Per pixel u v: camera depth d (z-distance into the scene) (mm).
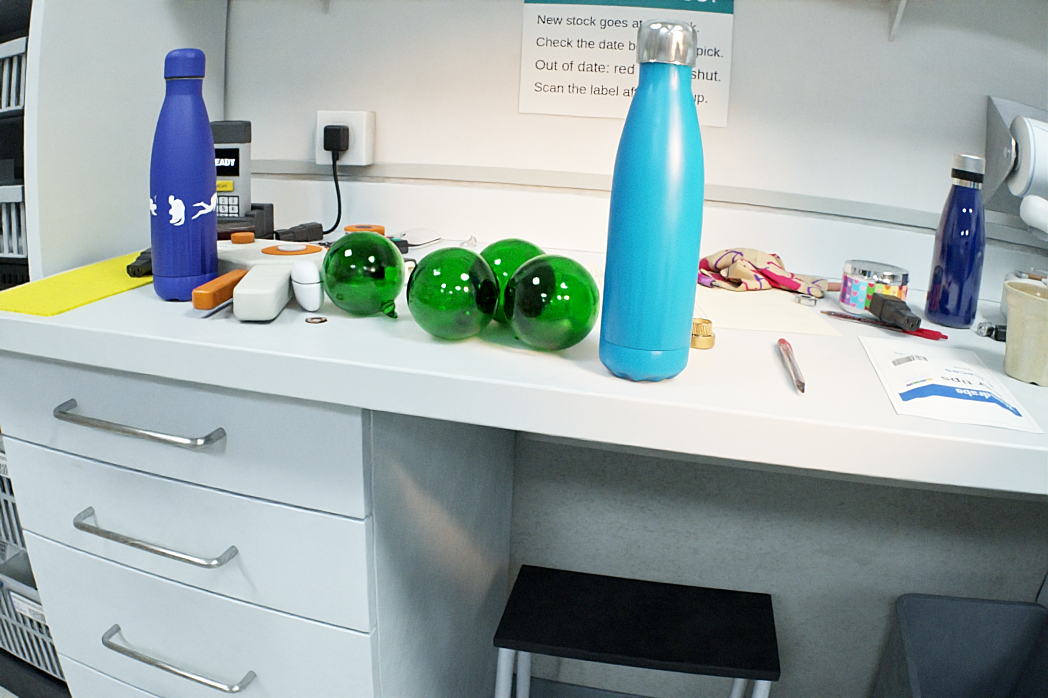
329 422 694
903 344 737
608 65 1082
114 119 991
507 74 1127
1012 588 1140
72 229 951
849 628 1241
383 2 1139
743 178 1085
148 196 1098
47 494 836
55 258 928
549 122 1133
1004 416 541
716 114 1064
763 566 1250
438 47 1140
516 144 1156
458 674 1111
